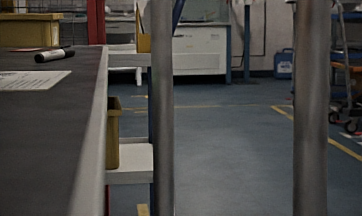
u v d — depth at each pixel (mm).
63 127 473
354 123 4812
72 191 306
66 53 1141
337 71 6585
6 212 276
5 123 493
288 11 8768
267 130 4992
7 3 2927
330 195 3255
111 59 1650
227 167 3839
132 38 8587
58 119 508
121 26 7821
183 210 3029
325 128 577
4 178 332
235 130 5005
